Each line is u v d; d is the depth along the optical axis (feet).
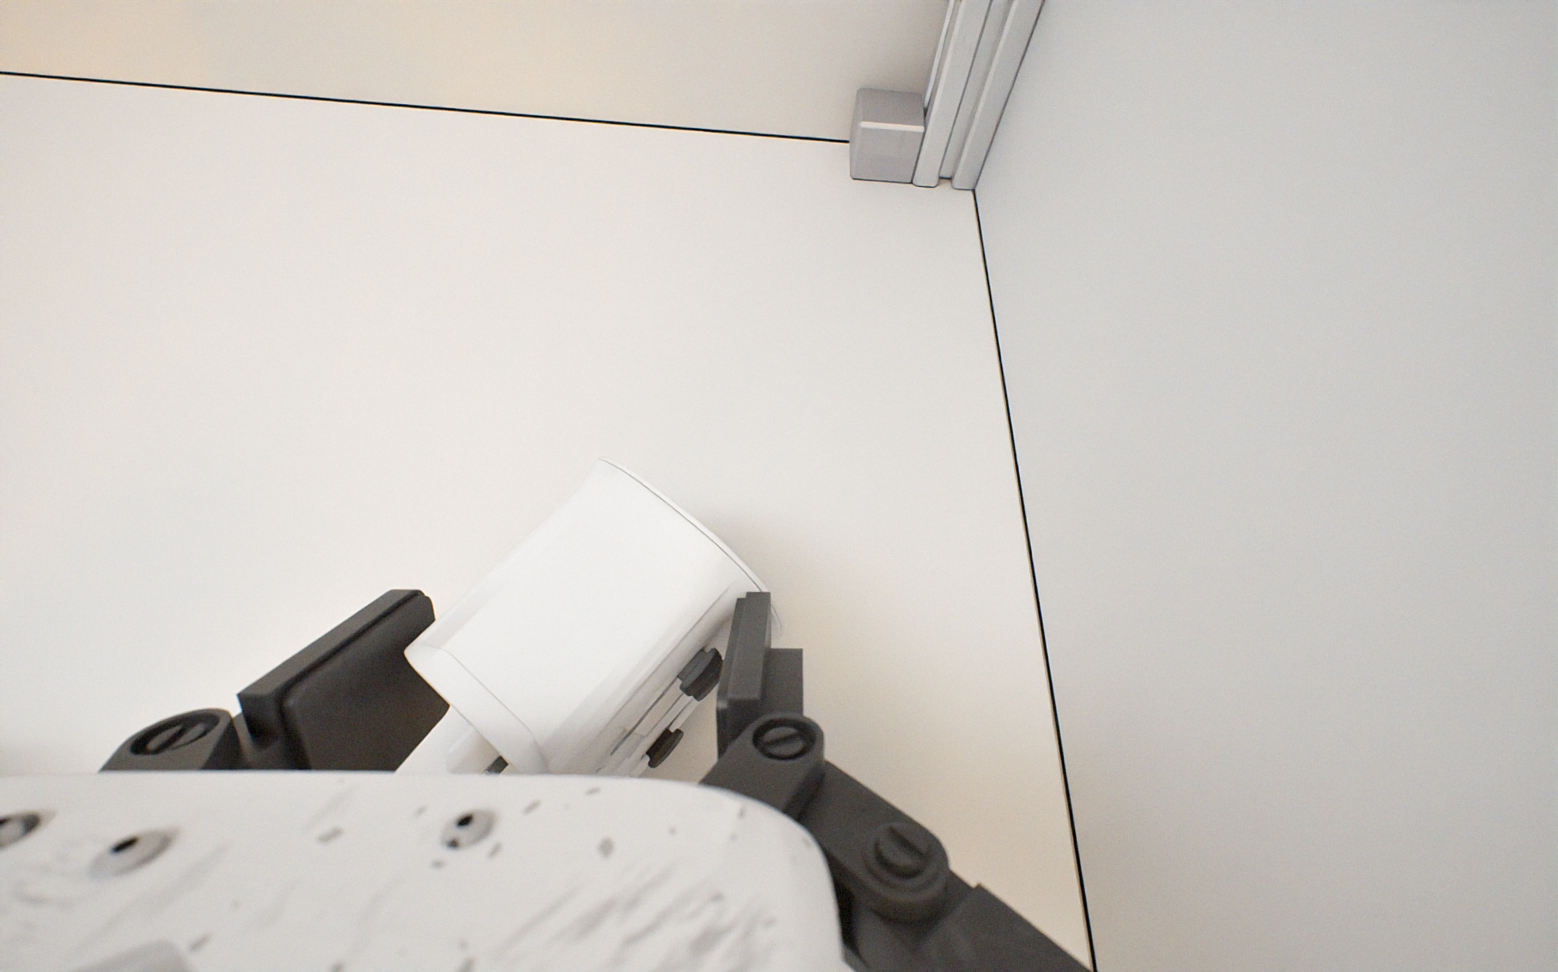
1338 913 0.307
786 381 0.759
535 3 0.808
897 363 0.784
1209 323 0.419
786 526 0.674
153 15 0.830
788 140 0.962
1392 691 0.286
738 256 0.846
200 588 0.601
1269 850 0.350
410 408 0.705
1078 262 0.605
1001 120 0.838
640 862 0.169
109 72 0.898
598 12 0.816
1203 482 0.417
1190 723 0.418
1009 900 0.534
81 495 0.633
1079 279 0.601
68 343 0.710
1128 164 0.526
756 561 0.654
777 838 0.180
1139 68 0.516
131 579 0.600
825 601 0.640
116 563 0.605
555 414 0.715
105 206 0.804
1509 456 0.246
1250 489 0.376
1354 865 0.300
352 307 0.761
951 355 0.796
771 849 0.176
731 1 0.801
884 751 0.580
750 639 0.358
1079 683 0.565
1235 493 0.388
